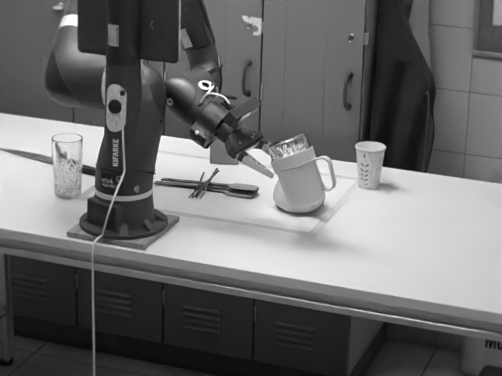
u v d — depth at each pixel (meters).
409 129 3.996
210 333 4.326
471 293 3.033
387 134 4.040
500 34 4.226
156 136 3.242
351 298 3.052
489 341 4.414
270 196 3.575
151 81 3.246
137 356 4.493
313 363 4.234
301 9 3.899
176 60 3.171
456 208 3.531
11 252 3.343
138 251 3.207
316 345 4.211
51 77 3.299
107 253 3.236
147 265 3.220
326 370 4.226
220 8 3.982
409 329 4.651
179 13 3.137
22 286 4.518
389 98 3.981
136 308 4.392
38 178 3.656
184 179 3.679
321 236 3.326
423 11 4.166
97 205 3.261
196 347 4.360
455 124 4.378
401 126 4.005
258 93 4.023
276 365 4.325
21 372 4.387
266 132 4.052
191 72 3.394
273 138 4.050
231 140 3.276
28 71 4.263
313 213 3.469
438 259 3.211
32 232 3.298
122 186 3.226
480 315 2.957
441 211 3.507
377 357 4.559
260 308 4.238
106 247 3.232
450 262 3.196
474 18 4.233
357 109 3.933
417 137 4.015
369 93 3.995
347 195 3.597
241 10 3.962
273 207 3.501
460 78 4.326
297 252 3.228
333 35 3.890
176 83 3.325
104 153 3.231
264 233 3.334
